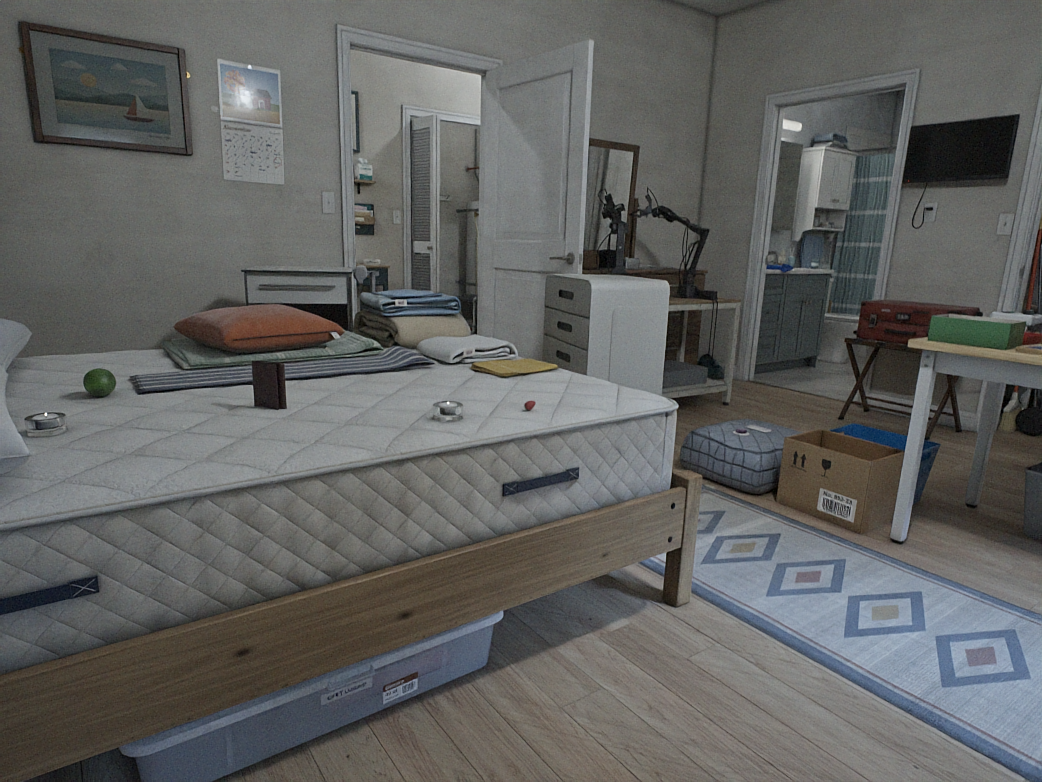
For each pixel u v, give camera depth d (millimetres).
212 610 1157
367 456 1291
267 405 1566
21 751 998
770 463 2769
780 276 5272
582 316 2837
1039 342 2205
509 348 2327
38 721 1003
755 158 4882
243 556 1172
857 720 1471
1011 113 3584
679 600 1901
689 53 4926
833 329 6020
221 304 3406
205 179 3245
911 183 4033
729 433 2956
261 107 3320
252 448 1271
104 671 1043
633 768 1317
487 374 2051
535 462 1522
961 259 3858
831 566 2174
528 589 1547
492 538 1497
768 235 4970
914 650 1728
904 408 4201
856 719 1474
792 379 5313
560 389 1876
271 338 2121
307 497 1215
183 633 1102
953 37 3765
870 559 2232
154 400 1603
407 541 1363
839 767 1335
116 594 1060
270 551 1195
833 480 2506
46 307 2982
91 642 1054
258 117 3322
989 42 3629
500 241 4077
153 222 3155
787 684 1586
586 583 2030
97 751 1061
